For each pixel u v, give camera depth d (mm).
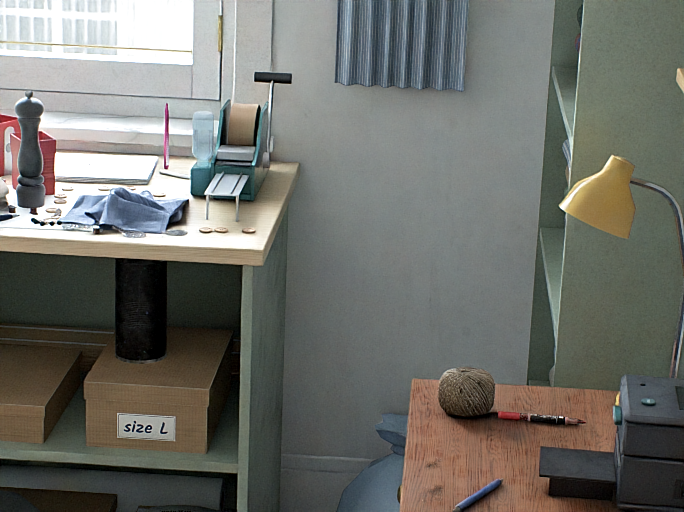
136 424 3136
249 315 3011
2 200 3127
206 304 3650
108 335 3601
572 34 3462
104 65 3710
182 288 3643
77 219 3076
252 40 3539
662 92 2703
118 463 3124
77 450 3137
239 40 3541
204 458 3124
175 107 3732
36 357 3383
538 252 3600
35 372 3303
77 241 2973
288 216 3661
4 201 3178
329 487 3819
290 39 3549
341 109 3584
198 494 3669
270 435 3484
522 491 2381
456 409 2622
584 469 2380
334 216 3653
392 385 3757
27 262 3652
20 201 3158
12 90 3748
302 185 3639
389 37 3444
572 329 2828
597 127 2727
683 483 2295
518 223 3629
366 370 3751
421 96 3564
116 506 3596
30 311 3684
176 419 3128
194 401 3112
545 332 3651
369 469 3560
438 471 2436
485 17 3506
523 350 3711
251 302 3004
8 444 3152
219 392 3279
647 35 2678
